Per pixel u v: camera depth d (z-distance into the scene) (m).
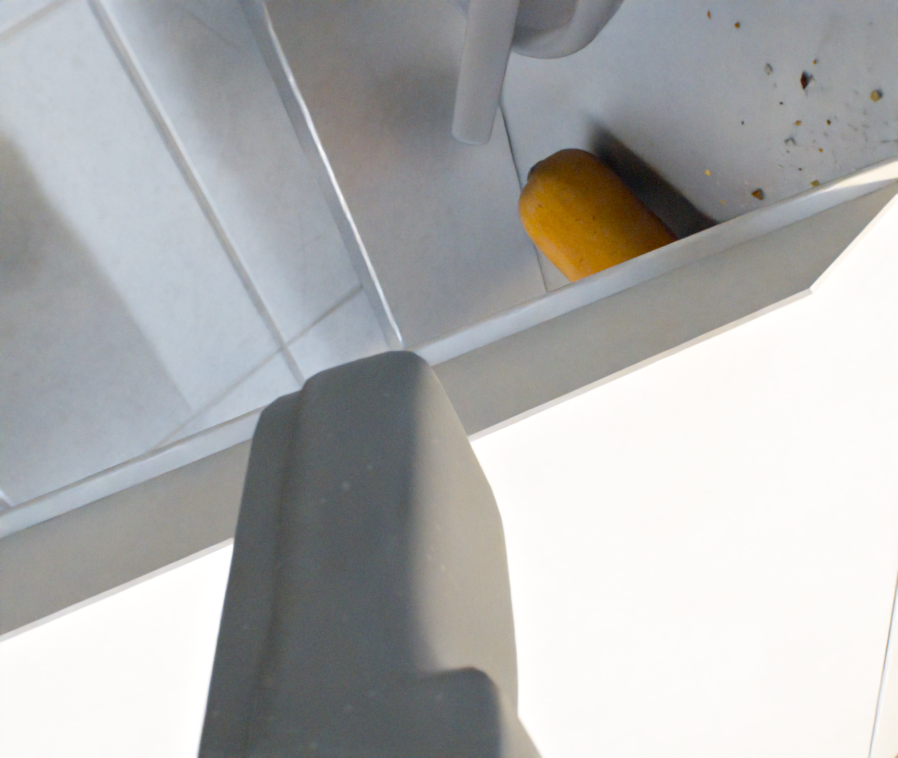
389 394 0.056
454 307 0.521
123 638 0.160
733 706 0.241
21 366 0.398
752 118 0.345
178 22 0.371
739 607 0.206
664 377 0.150
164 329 0.436
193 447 0.135
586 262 0.412
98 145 0.375
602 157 0.435
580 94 0.417
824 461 0.177
